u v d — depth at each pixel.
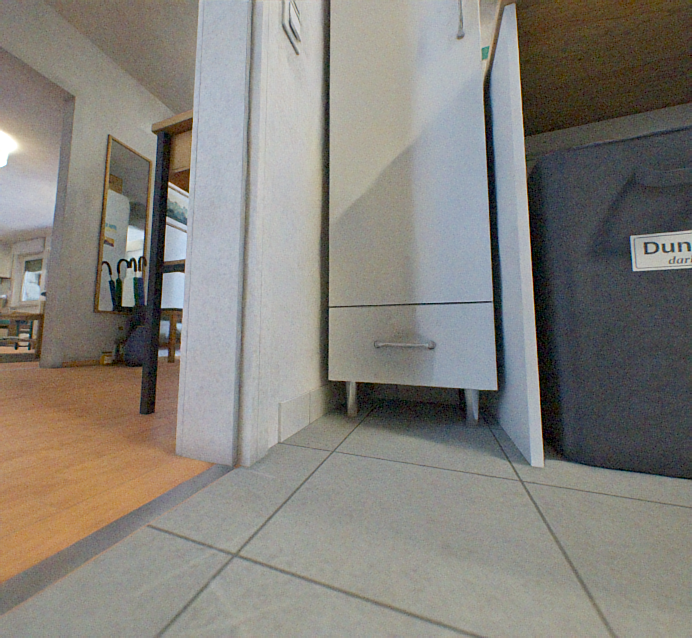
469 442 0.629
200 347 0.544
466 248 0.718
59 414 0.823
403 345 0.708
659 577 0.271
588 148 0.542
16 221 6.013
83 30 2.259
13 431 0.671
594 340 0.519
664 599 0.248
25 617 0.227
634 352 0.499
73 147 2.194
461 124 0.749
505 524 0.348
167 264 0.889
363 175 0.834
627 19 0.620
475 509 0.378
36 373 1.744
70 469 0.481
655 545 0.314
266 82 0.584
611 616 0.232
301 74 0.785
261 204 0.554
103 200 2.386
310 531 0.332
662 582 0.266
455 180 0.742
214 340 0.534
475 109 0.740
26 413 0.830
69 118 2.220
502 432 0.701
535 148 0.962
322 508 0.377
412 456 0.550
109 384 1.361
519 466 0.510
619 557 0.296
